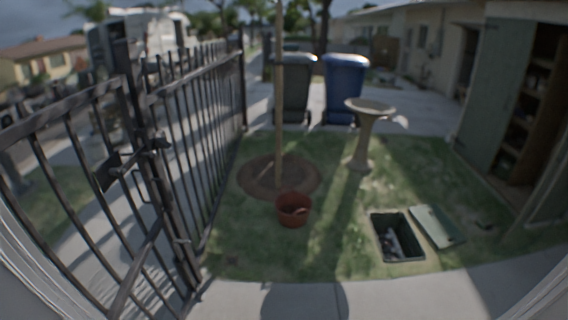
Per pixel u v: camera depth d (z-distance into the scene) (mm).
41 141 3261
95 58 6563
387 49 8600
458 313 1041
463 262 1354
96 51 6541
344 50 8960
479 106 2231
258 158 2517
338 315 1138
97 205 1858
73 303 255
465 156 2540
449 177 2292
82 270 1268
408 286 1252
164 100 970
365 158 2376
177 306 1160
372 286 1279
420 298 1171
